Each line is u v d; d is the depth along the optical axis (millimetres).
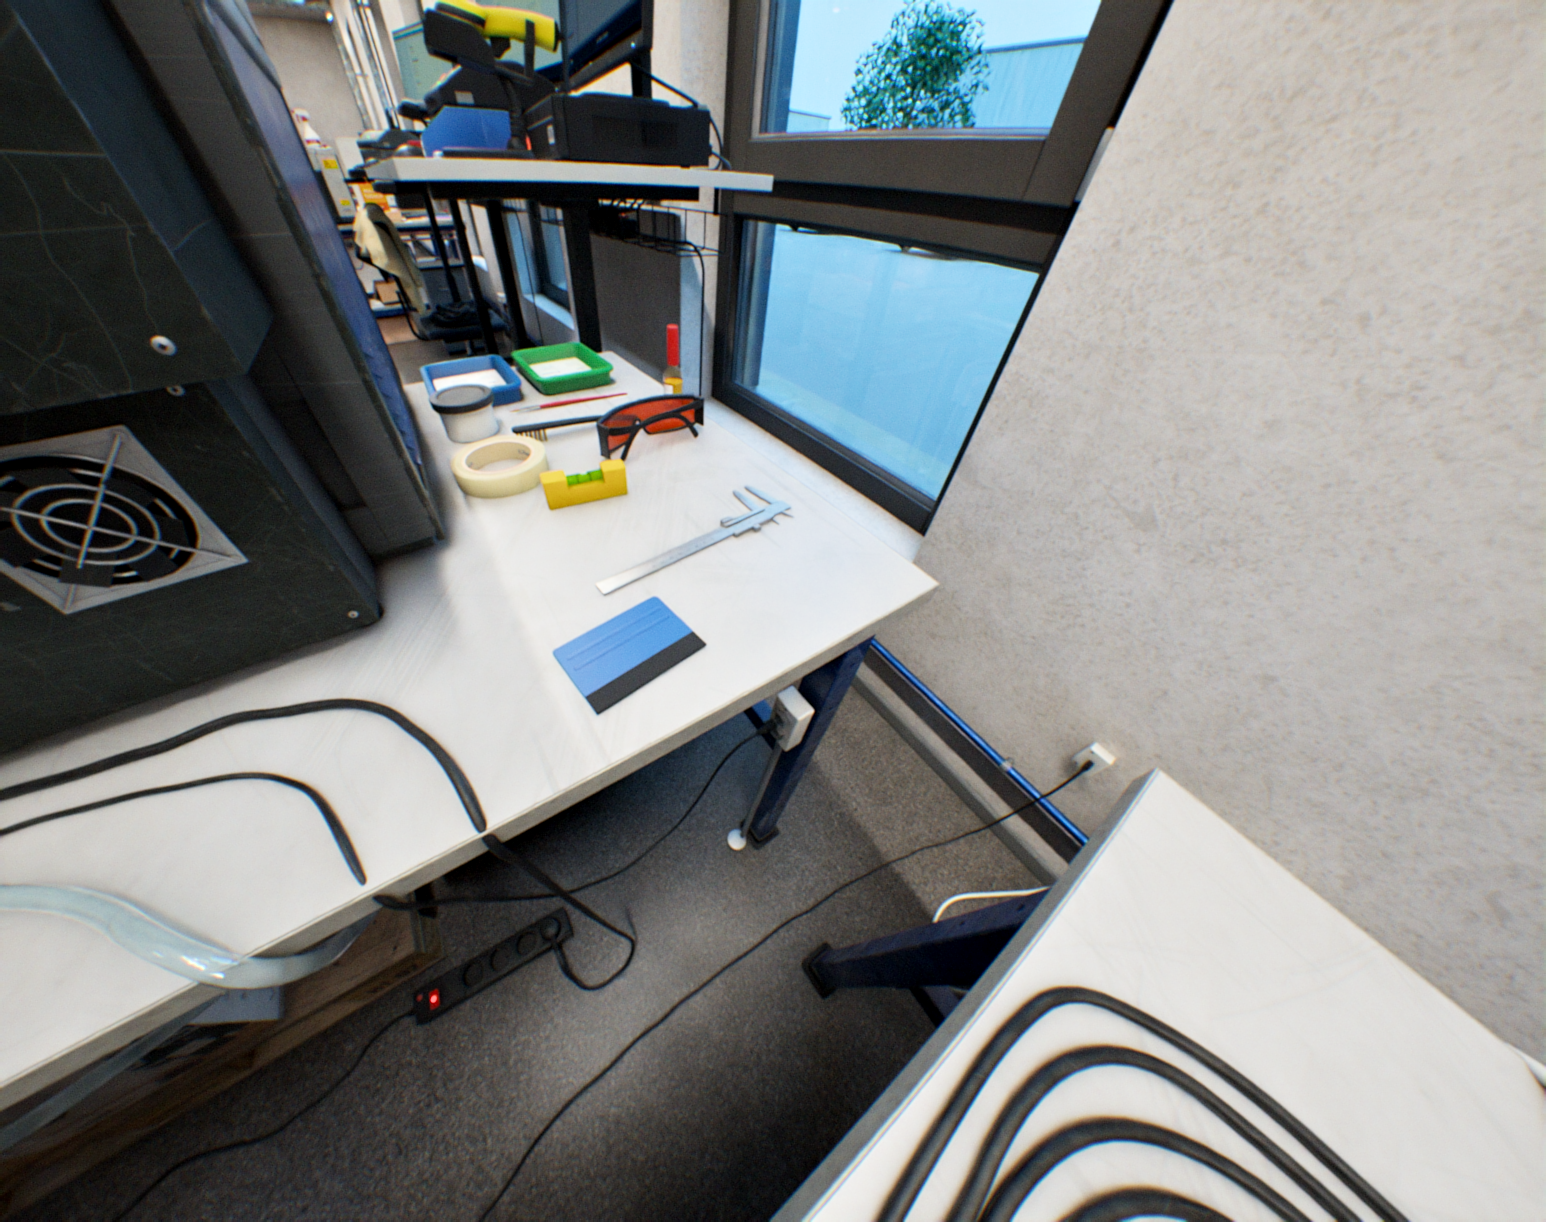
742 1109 689
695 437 585
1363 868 495
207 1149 611
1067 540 678
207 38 173
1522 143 280
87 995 177
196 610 251
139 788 242
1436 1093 171
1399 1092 172
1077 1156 160
